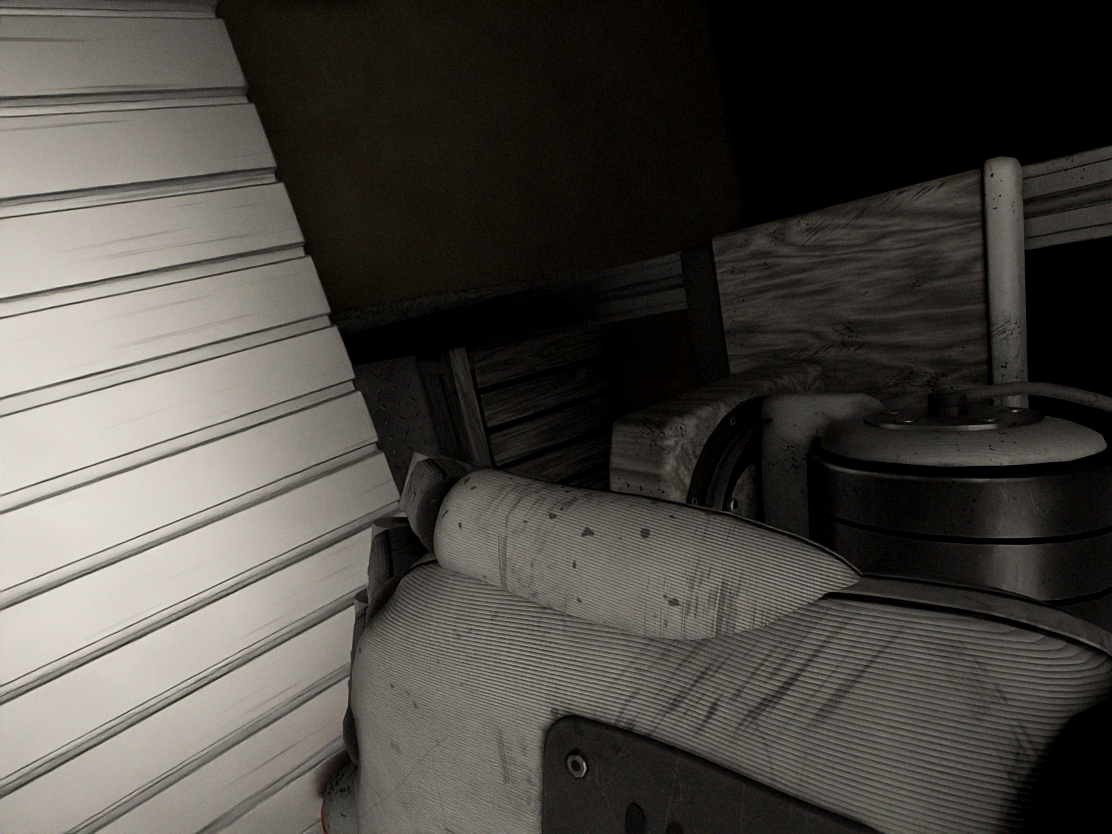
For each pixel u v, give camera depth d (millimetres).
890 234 344
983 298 324
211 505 390
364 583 454
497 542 87
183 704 386
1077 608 221
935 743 55
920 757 55
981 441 230
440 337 725
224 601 397
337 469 439
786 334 402
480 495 92
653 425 318
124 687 367
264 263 411
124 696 367
